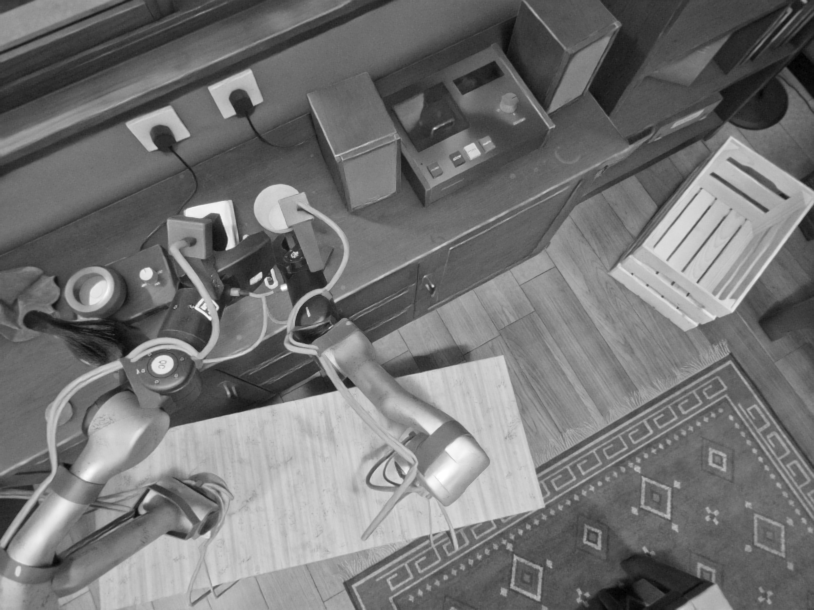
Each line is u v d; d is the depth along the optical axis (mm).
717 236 1866
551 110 1119
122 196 1101
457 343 1787
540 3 968
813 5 1378
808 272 1850
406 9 1035
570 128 1135
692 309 1657
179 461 1033
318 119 908
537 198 1103
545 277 1848
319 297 771
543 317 1811
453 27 1153
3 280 997
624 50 1093
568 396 1741
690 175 1856
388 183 1037
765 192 1743
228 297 715
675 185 1937
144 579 979
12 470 961
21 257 1061
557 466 1679
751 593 1585
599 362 1770
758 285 1838
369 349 694
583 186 1274
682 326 1772
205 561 987
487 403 1061
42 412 982
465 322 1806
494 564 1606
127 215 1084
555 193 1227
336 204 1090
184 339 637
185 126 1015
